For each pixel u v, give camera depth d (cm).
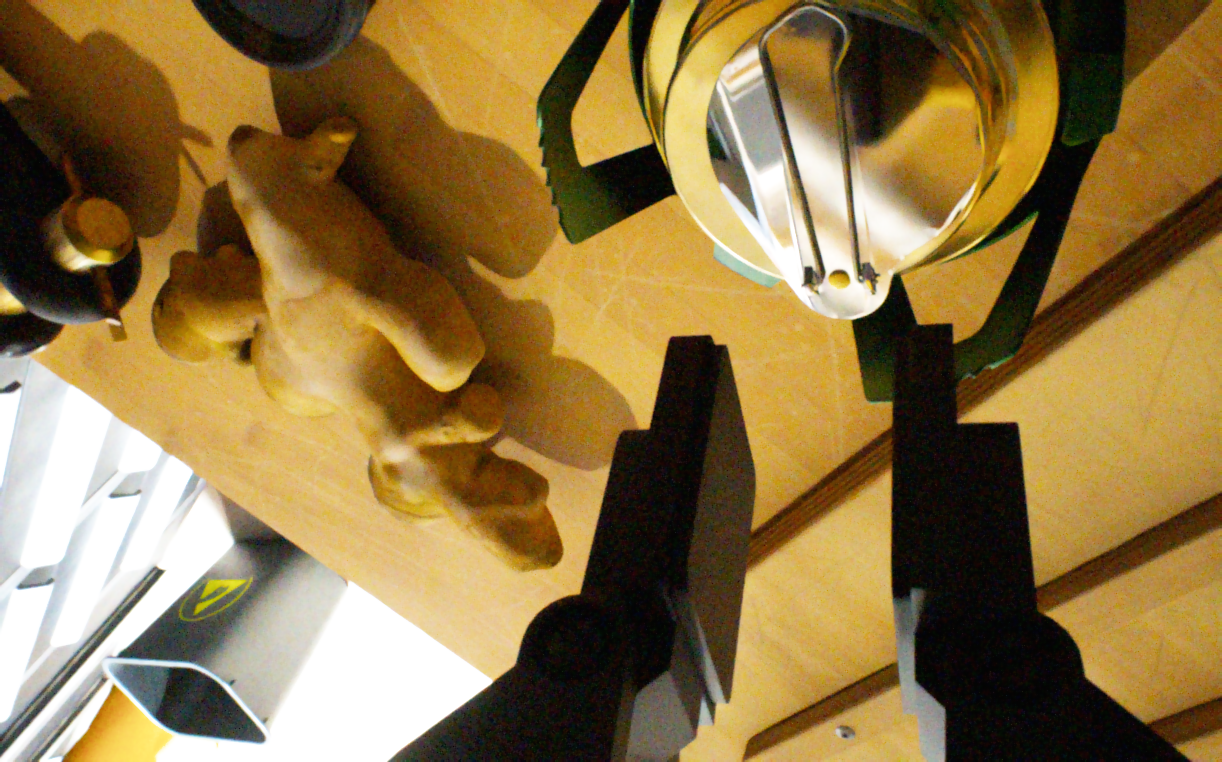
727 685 13.0
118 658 211.2
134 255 33.9
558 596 39.1
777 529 31.4
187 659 203.4
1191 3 19.5
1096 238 23.0
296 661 217.7
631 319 29.3
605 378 31.1
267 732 207.0
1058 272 23.8
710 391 12.9
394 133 28.2
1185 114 20.8
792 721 35.0
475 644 43.5
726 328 28.3
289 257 28.0
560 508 35.7
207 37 28.5
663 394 12.9
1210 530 23.4
